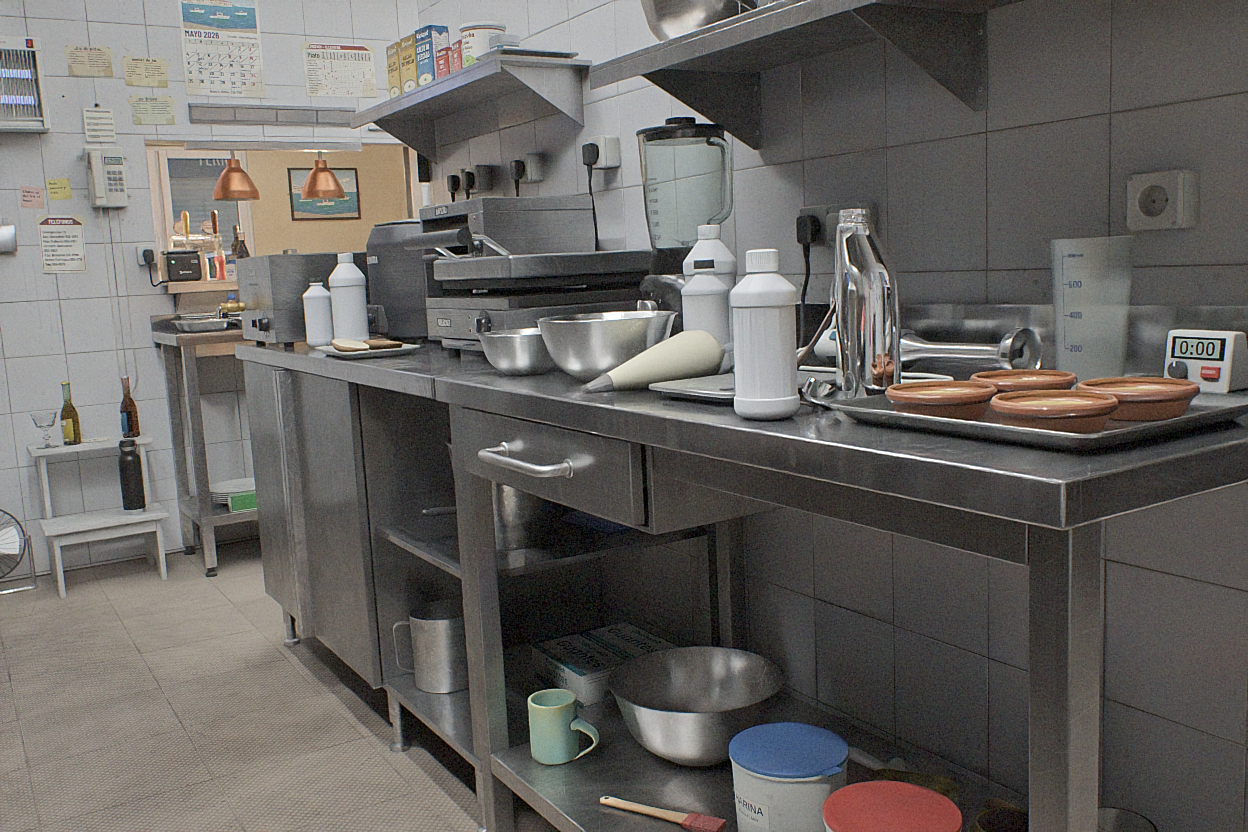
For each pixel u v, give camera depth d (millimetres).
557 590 2647
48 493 3914
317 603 2737
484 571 1884
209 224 6175
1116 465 871
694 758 1780
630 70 1831
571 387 1607
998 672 1706
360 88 4579
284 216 9311
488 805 1952
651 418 1299
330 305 2730
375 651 2418
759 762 1538
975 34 1599
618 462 1399
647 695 1976
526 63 2431
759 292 1164
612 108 2452
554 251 2404
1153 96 1388
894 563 1870
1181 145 1364
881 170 1792
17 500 4051
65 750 2554
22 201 3970
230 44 4295
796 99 1943
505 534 2124
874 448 998
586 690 2228
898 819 1367
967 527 949
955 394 1075
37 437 4067
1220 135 1322
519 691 2326
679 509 1405
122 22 4090
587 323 1580
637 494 1387
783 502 1157
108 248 4135
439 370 1983
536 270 1984
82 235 4083
